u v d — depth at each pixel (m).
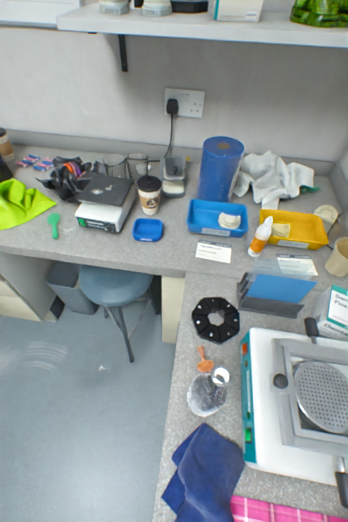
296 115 0.846
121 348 1.436
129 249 0.729
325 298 0.582
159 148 1.010
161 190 0.911
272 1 0.647
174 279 0.799
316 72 0.747
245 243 0.753
